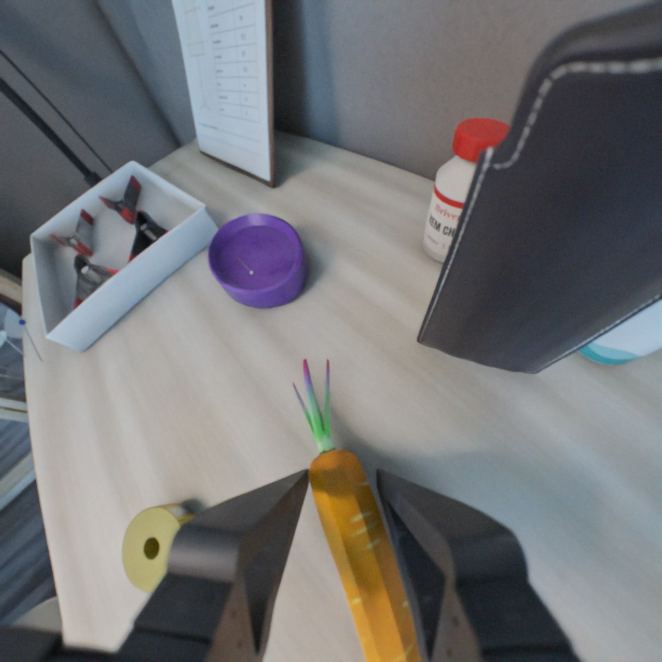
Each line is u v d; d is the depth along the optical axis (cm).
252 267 19.7
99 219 32.6
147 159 74.9
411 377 15.2
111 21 48.0
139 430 16.7
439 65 15.9
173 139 76.2
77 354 21.3
